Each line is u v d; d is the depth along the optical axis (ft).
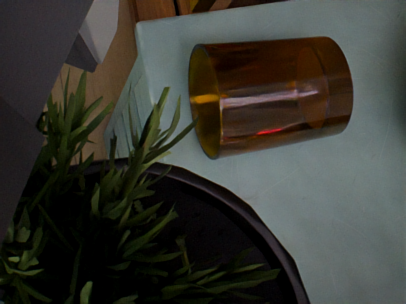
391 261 1.586
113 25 0.321
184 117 1.538
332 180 1.608
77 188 0.728
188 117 1.541
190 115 1.544
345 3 1.788
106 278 0.489
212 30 1.634
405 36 1.819
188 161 1.505
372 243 1.586
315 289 1.498
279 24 1.701
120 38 4.208
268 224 1.517
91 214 0.431
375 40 1.782
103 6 0.291
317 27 1.735
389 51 1.786
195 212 0.757
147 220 0.548
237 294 0.461
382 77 1.752
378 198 1.633
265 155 1.573
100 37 0.303
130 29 4.251
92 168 0.715
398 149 1.698
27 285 0.449
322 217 1.567
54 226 0.479
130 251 0.399
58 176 0.489
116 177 0.372
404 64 1.788
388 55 1.780
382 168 1.664
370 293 1.538
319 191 1.587
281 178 1.567
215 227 0.757
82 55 0.298
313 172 1.599
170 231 0.731
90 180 0.729
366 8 1.805
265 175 1.556
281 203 1.545
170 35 1.593
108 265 0.442
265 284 0.741
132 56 4.197
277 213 1.534
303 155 1.605
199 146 1.526
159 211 0.742
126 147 2.594
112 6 0.307
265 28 1.684
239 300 0.716
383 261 1.579
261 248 0.758
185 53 1.591
